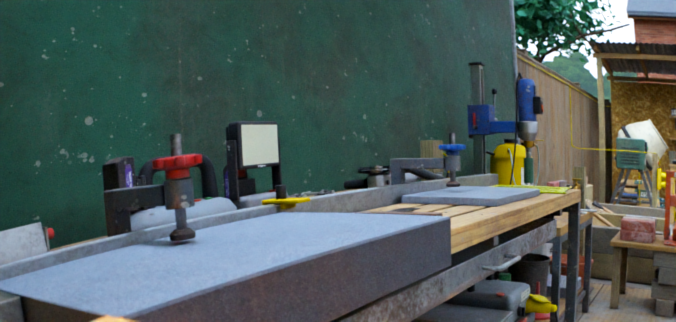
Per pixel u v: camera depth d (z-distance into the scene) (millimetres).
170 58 1316
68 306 436
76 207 1164
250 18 1532
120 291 476
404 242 758
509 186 1946
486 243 1158
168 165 682
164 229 819
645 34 12628
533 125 2613
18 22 899
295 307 575
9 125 959
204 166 1205
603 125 6642
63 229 1142
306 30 1772
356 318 739
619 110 7618
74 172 1141
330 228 790
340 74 1984
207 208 1151
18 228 854
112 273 564
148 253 678
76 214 1168
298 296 577
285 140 1785
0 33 868
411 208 1274
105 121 1189
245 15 1511
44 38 974
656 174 5433
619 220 4757
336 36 1921
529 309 1952
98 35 1104
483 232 1089
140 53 1229
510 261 1150
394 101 2344
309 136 1893
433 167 1488
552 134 5112
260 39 1590
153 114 1313
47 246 912
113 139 1221
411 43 2397
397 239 740
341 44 1956
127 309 413
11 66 921
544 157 4907
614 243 3157
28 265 620
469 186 1721
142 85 1261
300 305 582
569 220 1937
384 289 727
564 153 5605
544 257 2905
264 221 921
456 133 2940
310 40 1801
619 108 7607
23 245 862
